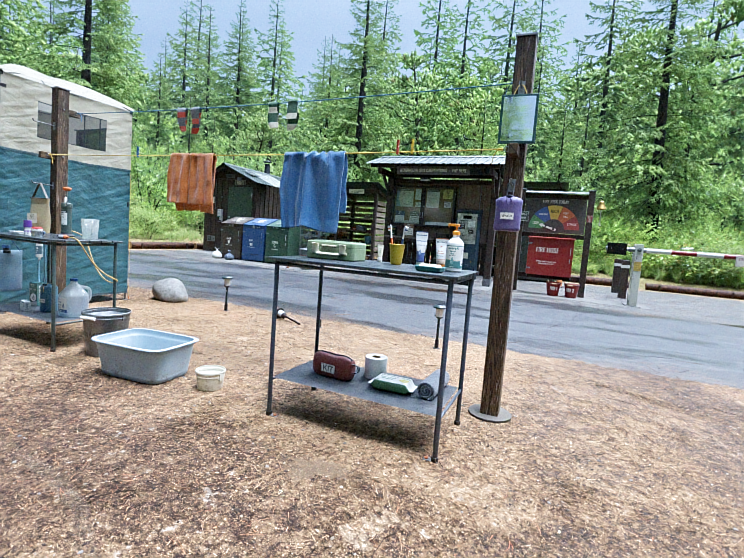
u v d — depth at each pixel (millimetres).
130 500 1319
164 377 2291
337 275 8979
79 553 1092
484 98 22630
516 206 2006
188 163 2813
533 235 8533
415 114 22656
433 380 1901
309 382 1971
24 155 3577
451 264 1834
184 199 2834
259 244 10739
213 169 2759
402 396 1894
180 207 2900
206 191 2743
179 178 2830
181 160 2830
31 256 3703
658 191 14210
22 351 2626
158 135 27783
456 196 9177
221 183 13315
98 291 4279
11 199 3524
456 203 9204
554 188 10894
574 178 16903
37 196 3709
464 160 8603
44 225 3387
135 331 2602
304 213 2421
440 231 9373
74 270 4056
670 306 7927
